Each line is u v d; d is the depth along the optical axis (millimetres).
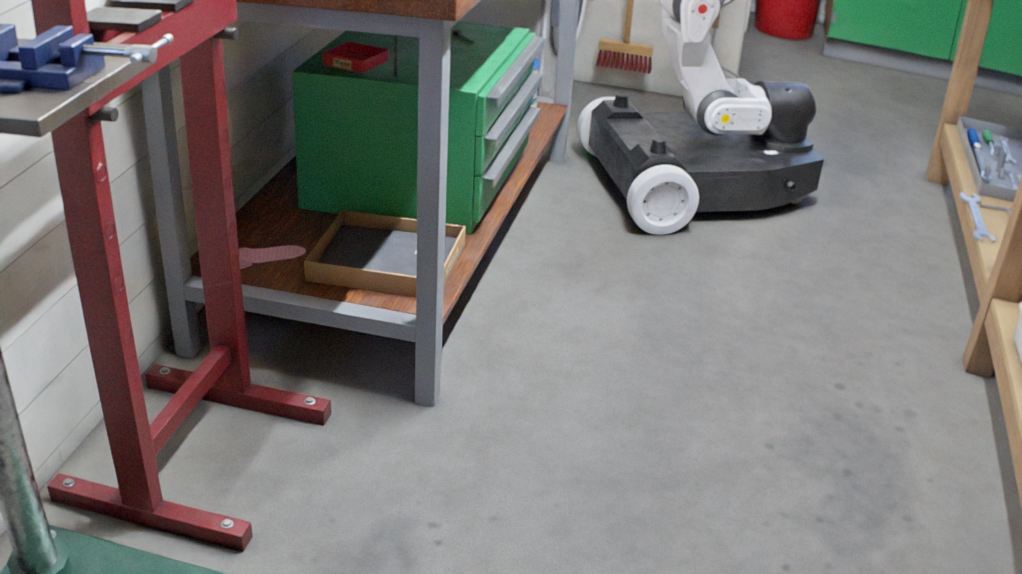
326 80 2399
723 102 2965
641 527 2044
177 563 1880
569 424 2293
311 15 1878
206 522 1973
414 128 2410
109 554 1892
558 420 2303
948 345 2586
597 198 3162
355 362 2458
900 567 1961
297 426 2269
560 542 2009
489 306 2661
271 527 2025
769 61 4298
